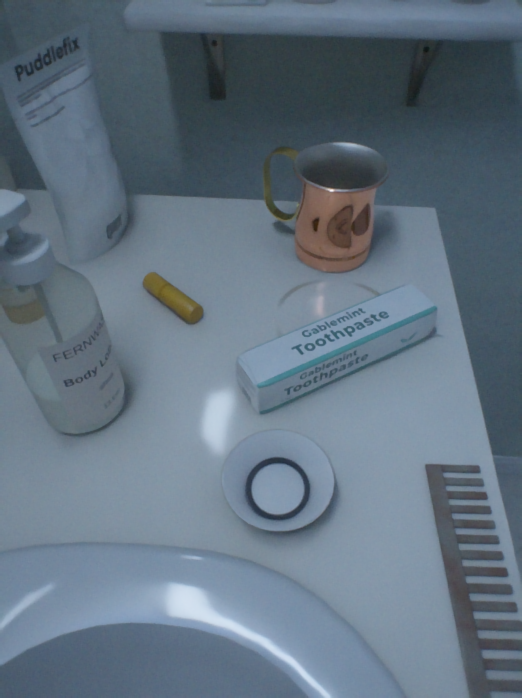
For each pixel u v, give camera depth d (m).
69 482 0.401
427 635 0.332
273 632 0.321
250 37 0.662
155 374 0.470
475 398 0.452
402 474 0.405
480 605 0.340
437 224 0.617
